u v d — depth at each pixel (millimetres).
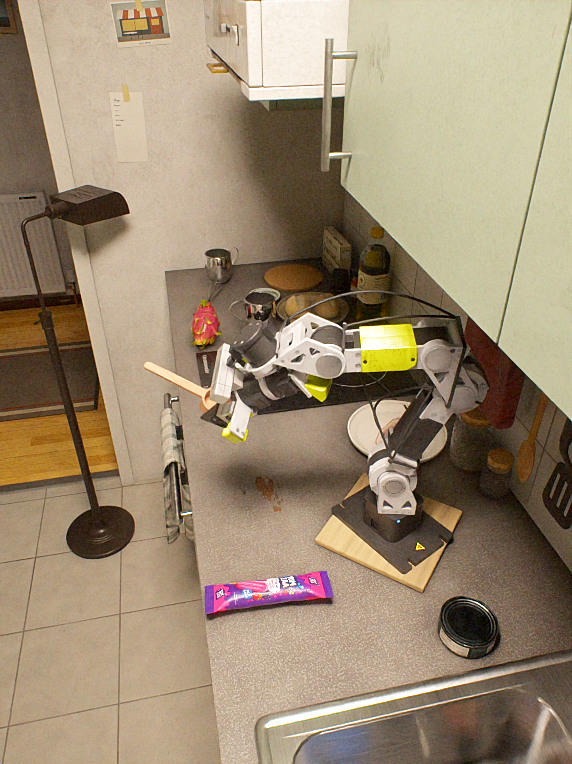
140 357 2178
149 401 2291
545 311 464
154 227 1928
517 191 481
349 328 1688
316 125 1858
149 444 2404
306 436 1300
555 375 462
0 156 3271
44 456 2621
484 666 871
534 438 972
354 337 874
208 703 1737
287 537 1070
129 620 1960
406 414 962
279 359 848
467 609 915
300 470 1212
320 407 1386
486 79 506
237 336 889
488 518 1105
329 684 850
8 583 2080
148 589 2057
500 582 990
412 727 835
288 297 1805
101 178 1813
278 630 920
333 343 846
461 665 873
